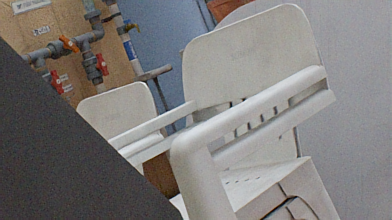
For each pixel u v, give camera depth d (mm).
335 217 1621
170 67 3941
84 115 2414
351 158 1954
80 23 4001
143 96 2126
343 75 2072
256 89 1783
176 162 1338
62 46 3702
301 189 1576
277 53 1725
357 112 1988
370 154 1905
